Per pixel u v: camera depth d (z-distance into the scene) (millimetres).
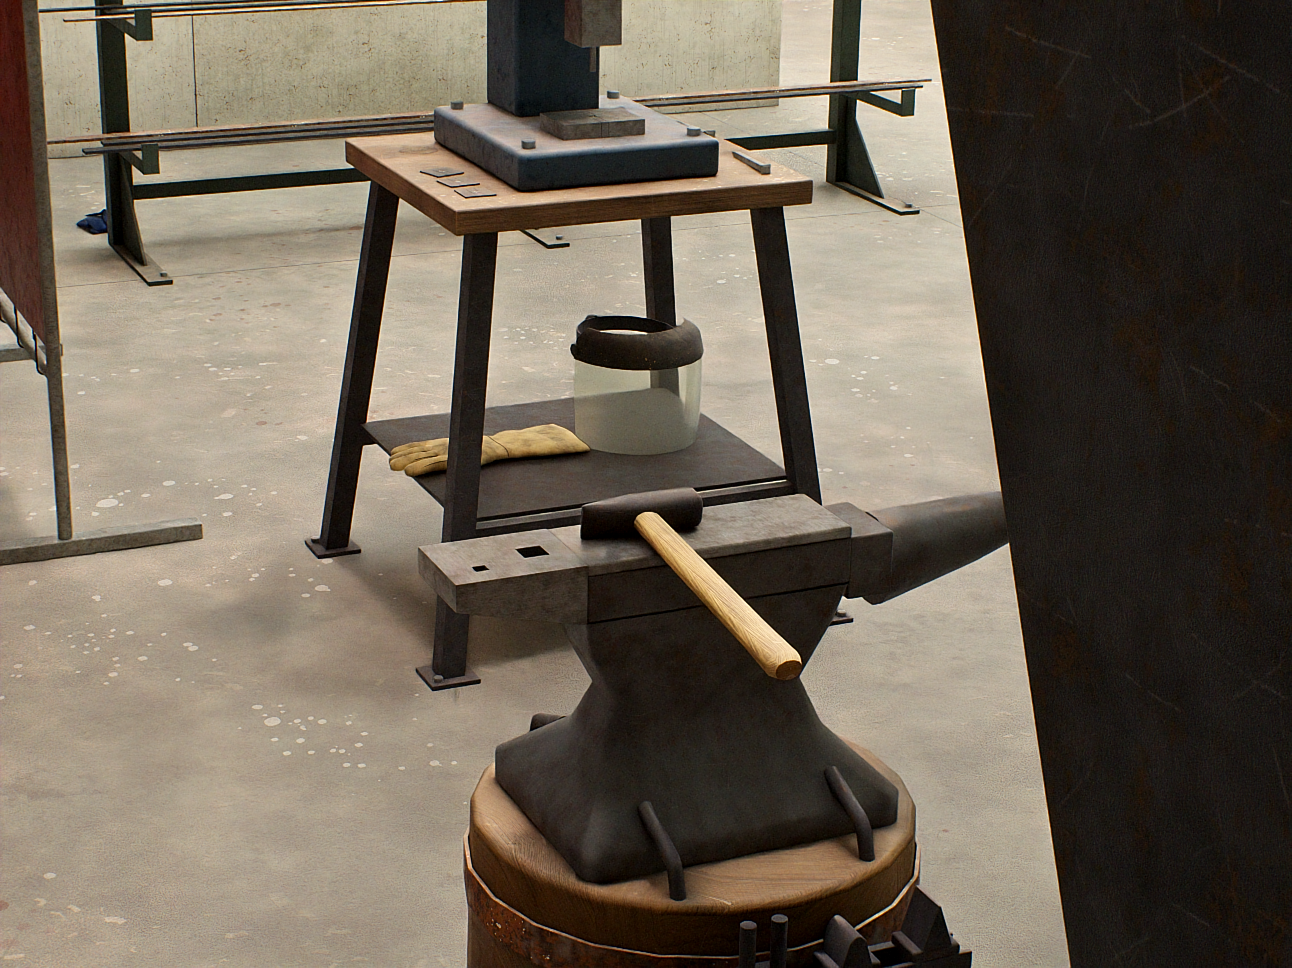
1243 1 374
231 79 7489
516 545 2371
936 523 2506
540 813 2442
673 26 8025
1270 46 370
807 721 2472
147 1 7313
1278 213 373
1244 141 378
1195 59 387
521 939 2396
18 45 4213
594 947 2341
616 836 2355
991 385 454
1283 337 376
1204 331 394
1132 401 414
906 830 2463
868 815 2456
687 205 3867
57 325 4251
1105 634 430
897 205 6920
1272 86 371
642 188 3866
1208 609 402
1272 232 375
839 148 7148
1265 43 371
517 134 3939
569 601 2330
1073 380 429
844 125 7131
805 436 4073
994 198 445
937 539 2501
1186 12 388
